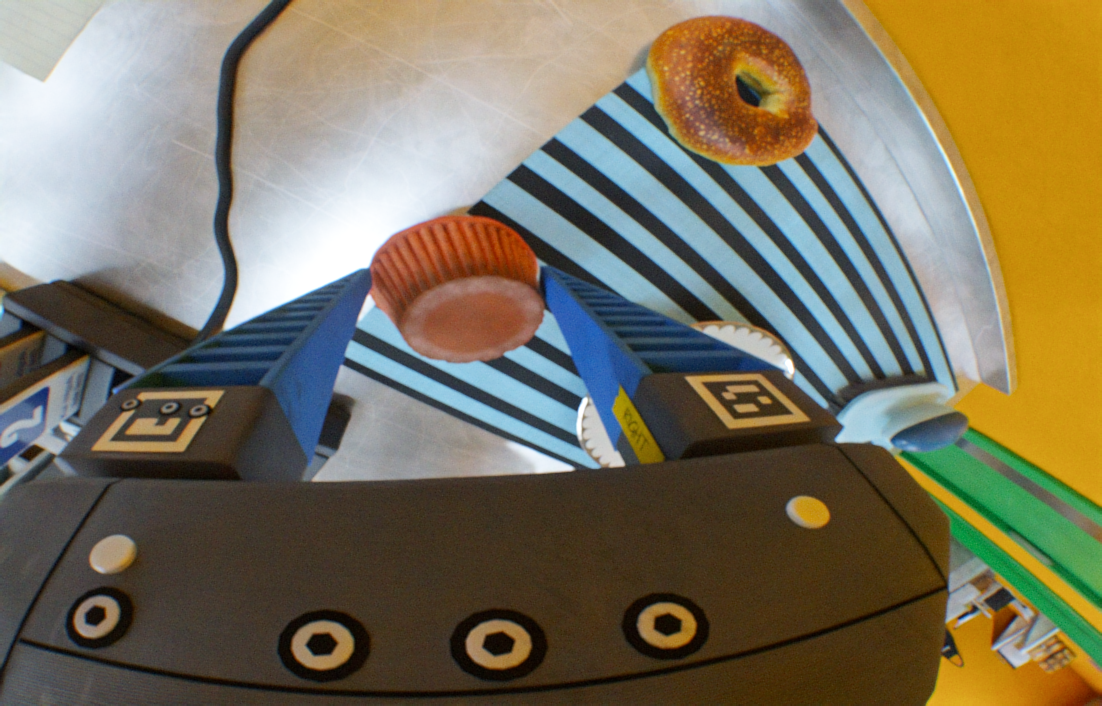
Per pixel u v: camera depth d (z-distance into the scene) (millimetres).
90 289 176
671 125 176
